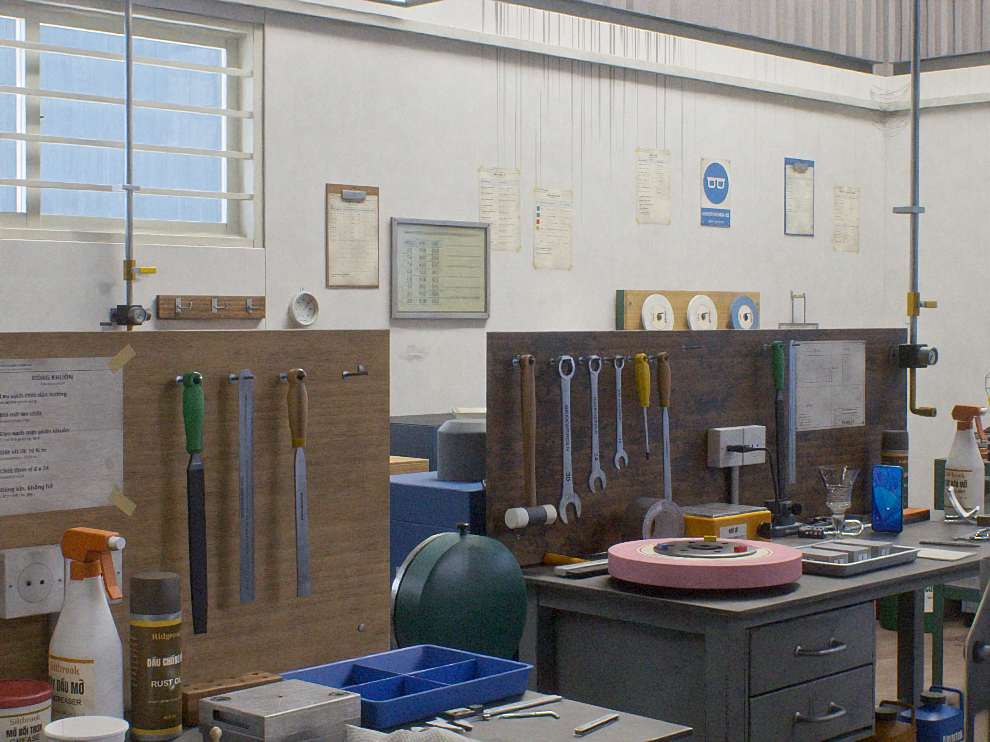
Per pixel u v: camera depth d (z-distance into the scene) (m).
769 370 3.722
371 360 2.497
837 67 7.320
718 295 6.614
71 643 1.993
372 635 2.511
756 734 2.822
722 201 6.717
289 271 5.144
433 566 2.714
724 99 6.718
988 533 3.532
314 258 5.214
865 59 7.481
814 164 7.189
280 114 5.105
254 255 5.046
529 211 5.911
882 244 7.598
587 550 3.292
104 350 2.166
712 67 6.657
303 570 2.349
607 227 6.217
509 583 2.823
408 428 5.067
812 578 3.025
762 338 3.700
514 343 3.130
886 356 4.074
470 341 5.714
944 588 5.534
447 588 2.718
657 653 2.935
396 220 5.438
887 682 5.909
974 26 7.432
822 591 2.883
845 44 7.596
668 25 6.556
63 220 4.668
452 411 5.584
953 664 6.213
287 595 2.392
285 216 5.128
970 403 7.309
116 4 4.691
